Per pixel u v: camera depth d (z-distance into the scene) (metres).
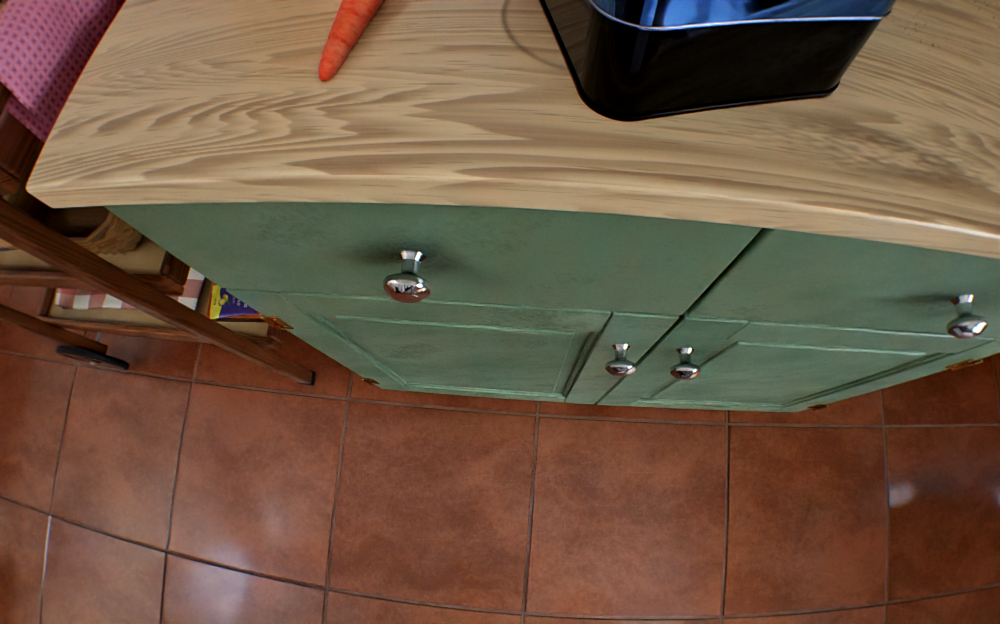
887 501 0.867
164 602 0.842
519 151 0.193
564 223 0.251
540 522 0.889
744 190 0.186
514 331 0.465
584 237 0.264
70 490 0.912
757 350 0.468
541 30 0.214
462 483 0.915
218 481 0.921
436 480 0.918
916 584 0.806
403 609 0.844
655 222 0.242
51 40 0.234
